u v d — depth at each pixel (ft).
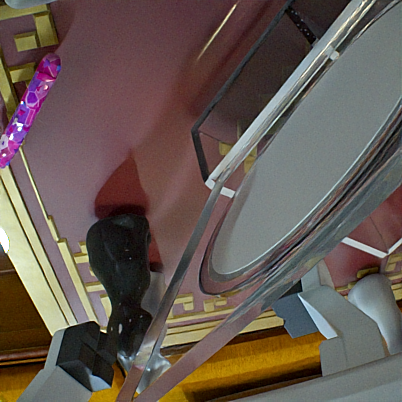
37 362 3.111
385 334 1.464
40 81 0.869
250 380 3.203
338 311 0.355
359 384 0.275
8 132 0.923
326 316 0.357
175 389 3.128
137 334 0.980
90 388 0.501
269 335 3.081
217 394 3.280
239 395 3.101
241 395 3.098
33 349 3.054
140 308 1.046
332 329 0.362
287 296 0.397
